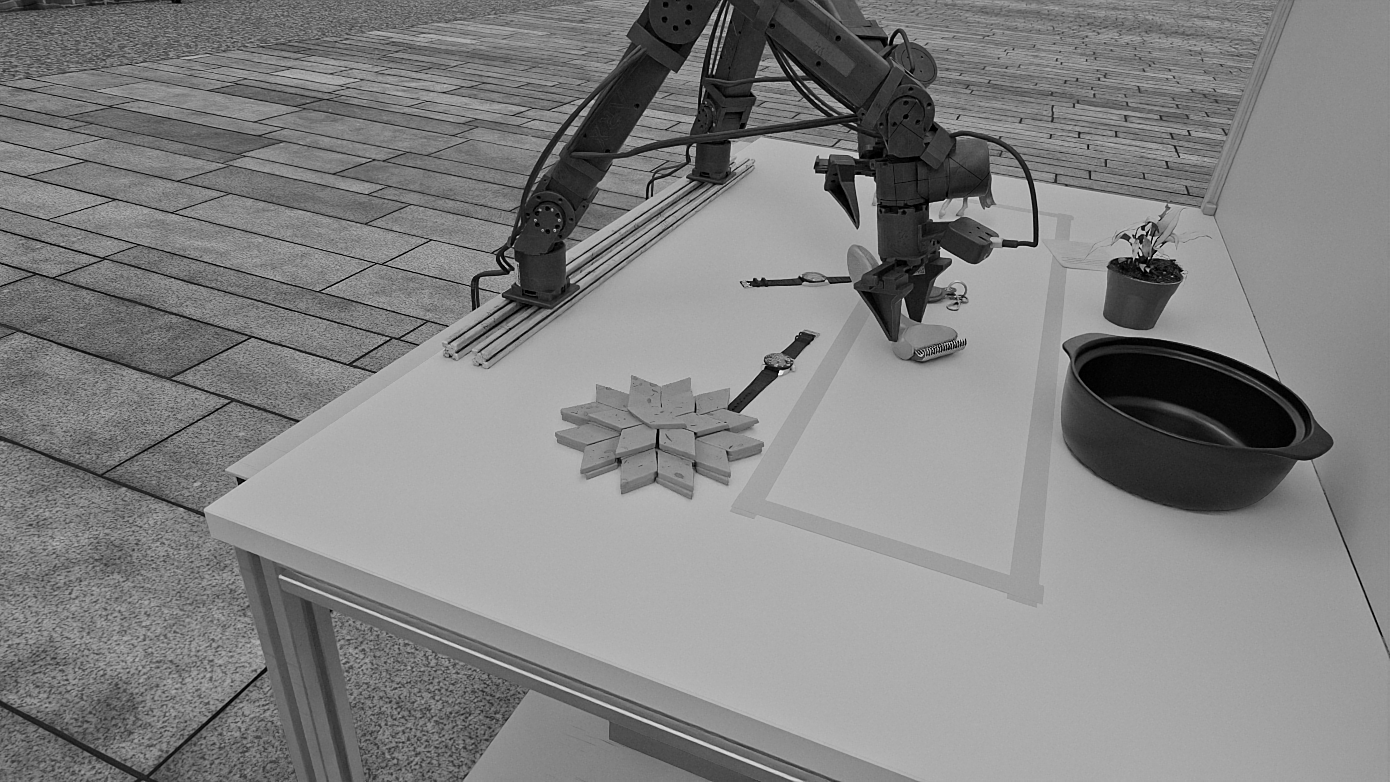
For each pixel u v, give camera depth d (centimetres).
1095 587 68.6
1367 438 76.5
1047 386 97.1
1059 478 81.5
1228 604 67.9
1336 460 81.5
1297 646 64.4
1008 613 65.5
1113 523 76.0
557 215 96.5
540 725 123.1
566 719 124.3
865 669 59.8
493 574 65.6
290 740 85.2
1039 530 74.4
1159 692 59.7
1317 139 111.2
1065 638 63.6
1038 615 65.5
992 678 59.8
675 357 97.6
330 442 79.2
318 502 71.7
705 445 80.2
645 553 68.8
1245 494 75.8
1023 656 61.8
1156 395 92.2
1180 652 63.1
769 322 107.1
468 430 82.3
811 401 91.0
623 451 77.6
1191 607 67.3
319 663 81.8
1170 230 109.7
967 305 115.5
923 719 56.5
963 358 101.9
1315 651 64.0
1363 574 71.1
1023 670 60.7
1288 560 73.1
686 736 61.1
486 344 93.4
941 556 70.6
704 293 113.5
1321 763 55.4
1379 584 68.2
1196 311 118.6
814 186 158.3
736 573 67.4
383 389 87.8
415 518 70.7
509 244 98.6
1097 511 77.4
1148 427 75.0
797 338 103.0
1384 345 77.9
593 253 118.2
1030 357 103.2
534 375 92.1
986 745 55.0
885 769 53.3
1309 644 64.6
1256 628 65.7
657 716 62.4
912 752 54.2
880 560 69.8
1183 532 75.5
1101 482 81.4
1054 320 113.0
